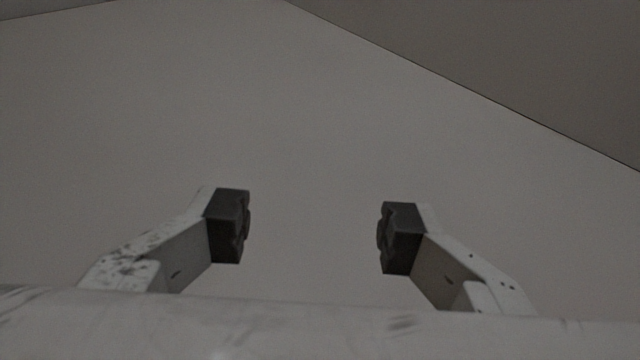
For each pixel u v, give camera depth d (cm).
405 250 9.0
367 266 35.1
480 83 61.2
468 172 46.8
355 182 43.6
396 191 43.0
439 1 59.2
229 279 32.8
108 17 72.2
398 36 68.9
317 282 33.4
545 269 36.7
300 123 51.5
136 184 40.3
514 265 36.7
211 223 8.5
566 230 40.8
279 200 40.4
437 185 44.4
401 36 68.3
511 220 41.2
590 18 45.5
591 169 49.5
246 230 10.1
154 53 62.9
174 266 7.9
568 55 49.4
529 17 50.6
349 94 58.5
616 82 46.9
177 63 61.0
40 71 55.5
